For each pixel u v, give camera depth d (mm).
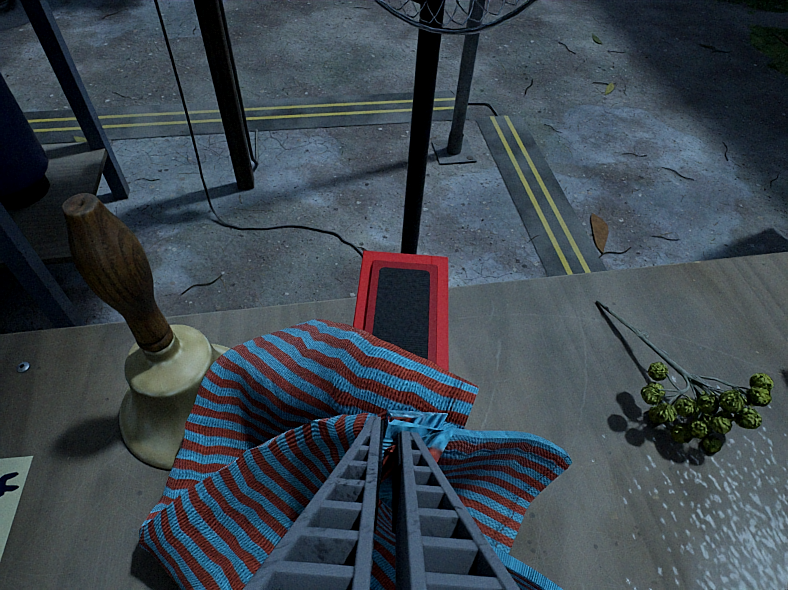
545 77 2173
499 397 330
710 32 2529
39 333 343
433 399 213
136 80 2003
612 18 2569
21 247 978
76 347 337
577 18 2547
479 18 1449
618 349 358
